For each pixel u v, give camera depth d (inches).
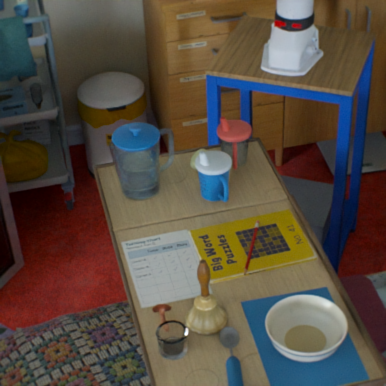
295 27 101.77
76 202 138.79
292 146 148.50
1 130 138.90
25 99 125.29
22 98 125.58
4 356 76.46
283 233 74.14
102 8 137.37
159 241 74.31
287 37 102.35
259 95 131.71
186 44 123.23
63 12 136.18
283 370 62.66
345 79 101.29
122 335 76.55
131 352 74.87
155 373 63.05
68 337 76.39
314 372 62.38
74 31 138.70
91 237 131.95
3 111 124.95
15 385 73.68
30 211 137.47
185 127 132.14
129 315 78.98
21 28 113.71
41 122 139.03
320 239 118.26
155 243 74.13
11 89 127.74
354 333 65.28
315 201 121.09
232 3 120.90
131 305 68.37
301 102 134.39
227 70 103.89
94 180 143.17
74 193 140.65
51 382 72.79
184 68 125.64
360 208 134.80
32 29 120.43
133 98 133.68
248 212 77.01
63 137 129.87
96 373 73.21
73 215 136.25
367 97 114.83
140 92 135.00
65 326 77.76
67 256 128.79
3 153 131.75
